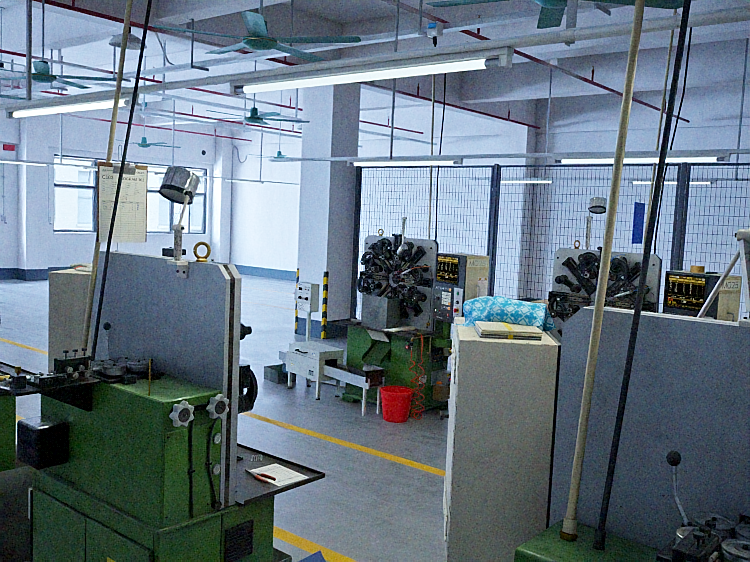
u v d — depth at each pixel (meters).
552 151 15.249
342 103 10.855
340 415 6.861
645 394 1.661
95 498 2.681
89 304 2.996
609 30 1.955
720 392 1.561
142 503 2.506
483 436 1.912
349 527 4.409
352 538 4.260
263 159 20.737
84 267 3.343
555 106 15.094
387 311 6.905
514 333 1.927
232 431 2.647
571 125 14.893
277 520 4.463
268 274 20.794
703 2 7.614
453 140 16.755
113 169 2.951
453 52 2.270
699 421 1.590
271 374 8.098
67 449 2.818
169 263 2.680
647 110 13.932
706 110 13.274
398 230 17.841
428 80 12.414
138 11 8.208
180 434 2.472
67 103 3.738
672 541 1.477
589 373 1.672
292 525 4.401
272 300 15.528
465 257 6.429
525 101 14.974
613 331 1.702
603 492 1.732
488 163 16.209
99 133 18.600
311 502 4.764
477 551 1.938
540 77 12.212
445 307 6.676
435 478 5.307
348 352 7.383
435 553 4.116
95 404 2.671
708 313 5.205
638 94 14.026
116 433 2.591
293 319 12.900
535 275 15.602
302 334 11.273
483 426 1.909
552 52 8.719
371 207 18.343
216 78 2.970
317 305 7.859
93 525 2.678
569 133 15.001
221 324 2.588
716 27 7.545
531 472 1.910
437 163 6.270
